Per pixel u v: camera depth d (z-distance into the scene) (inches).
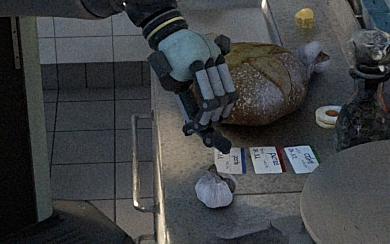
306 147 57.31
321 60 64.69
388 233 42.37
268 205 52.30
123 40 134.33
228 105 50.95
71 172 118.80
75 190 115.48
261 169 55.25
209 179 51.75
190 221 51.01
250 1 74.58
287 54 61.54
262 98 58.23
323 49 68.61
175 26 50.49
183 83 50.98
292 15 73.56
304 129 59.15
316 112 59.68
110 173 118.66
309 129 59.16
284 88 59.11
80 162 120.74
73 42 133.89
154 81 66.45
